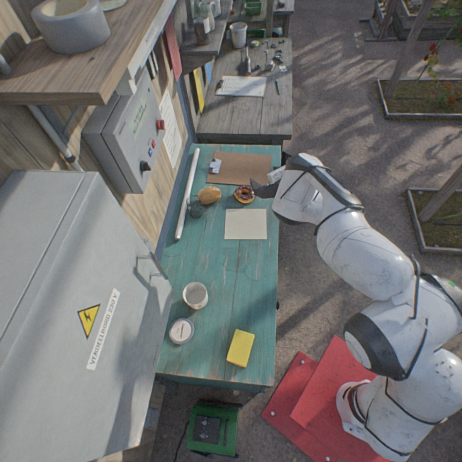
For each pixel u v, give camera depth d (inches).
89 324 19.14
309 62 140.93
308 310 76.39
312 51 146.25
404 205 92.09
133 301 25.67
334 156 105.83
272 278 44.94
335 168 102.67
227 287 44.69
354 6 169.86
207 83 73.76
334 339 42.41
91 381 19.84
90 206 18.46
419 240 83.47
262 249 47.82
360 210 22.27
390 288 17.82
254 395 66.78
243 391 67.37
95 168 29.18
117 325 23.01
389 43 145.16
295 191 27.52
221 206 53.29
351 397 33.89
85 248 18.22
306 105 123.16
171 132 51.03
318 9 171.11
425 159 101.92
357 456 35.05
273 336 40.29
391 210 91.44
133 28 20.31
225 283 45.07
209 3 51.05
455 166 99.19
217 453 55.43
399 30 145.27
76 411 18.36
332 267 21.58
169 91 48.85
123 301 23.77
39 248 16.09
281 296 78.96
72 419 18.00
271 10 81.29
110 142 27.02
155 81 42.76
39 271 15.28
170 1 26.84
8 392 13.17
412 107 113.63
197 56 50.56
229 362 38.90
